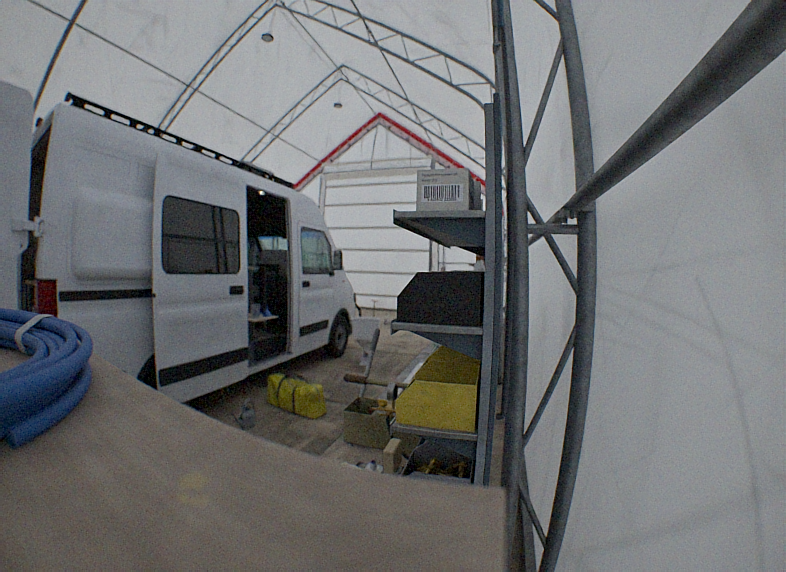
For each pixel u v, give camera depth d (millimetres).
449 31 4309
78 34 3195
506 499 990
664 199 534
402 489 136
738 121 287
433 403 592
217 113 8018
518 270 1021
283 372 4673
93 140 1534
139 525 70
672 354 479
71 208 1368
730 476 250
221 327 2770
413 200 12725
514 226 1032
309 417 3283
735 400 282
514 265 1028
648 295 603
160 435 138
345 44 7682
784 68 179
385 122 13226
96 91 4488
